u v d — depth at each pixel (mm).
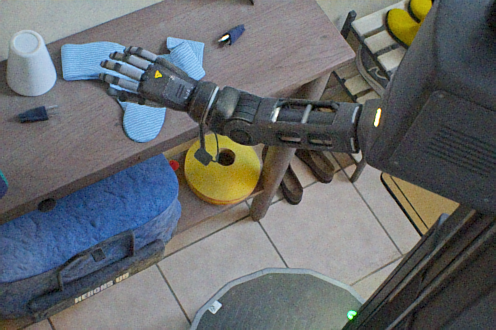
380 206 2331
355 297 1927
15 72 1372
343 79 2171
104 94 1438
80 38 1485
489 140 731
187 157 2051
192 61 1451
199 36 1526
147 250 1833
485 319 960
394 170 833
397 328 1246
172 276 2143
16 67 1360
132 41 1499
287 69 1521
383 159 824
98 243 1581
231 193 2014
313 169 2334
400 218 2323
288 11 1585
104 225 1706
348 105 1167
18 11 1359
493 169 764
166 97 1205
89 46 1469
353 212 2310
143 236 1794
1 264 1635
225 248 2202
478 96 690
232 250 2202
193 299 2123
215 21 1548
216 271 2168
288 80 1510
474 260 1001
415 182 850
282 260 2212
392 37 2000
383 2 2103
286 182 2303
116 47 1476
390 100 817
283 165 1961
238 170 2010
